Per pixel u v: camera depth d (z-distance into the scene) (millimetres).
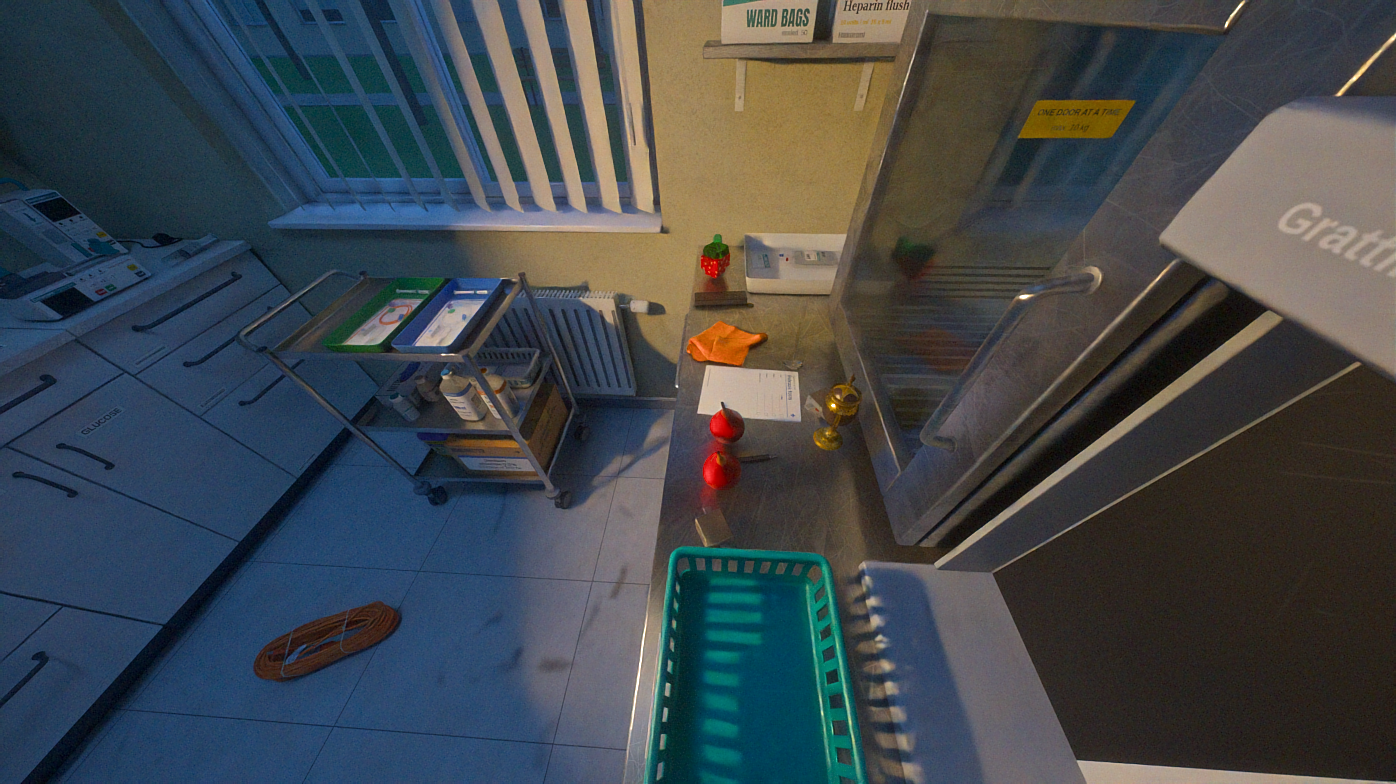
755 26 799
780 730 433
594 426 1897
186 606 1311
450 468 1496
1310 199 136
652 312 1527
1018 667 449
